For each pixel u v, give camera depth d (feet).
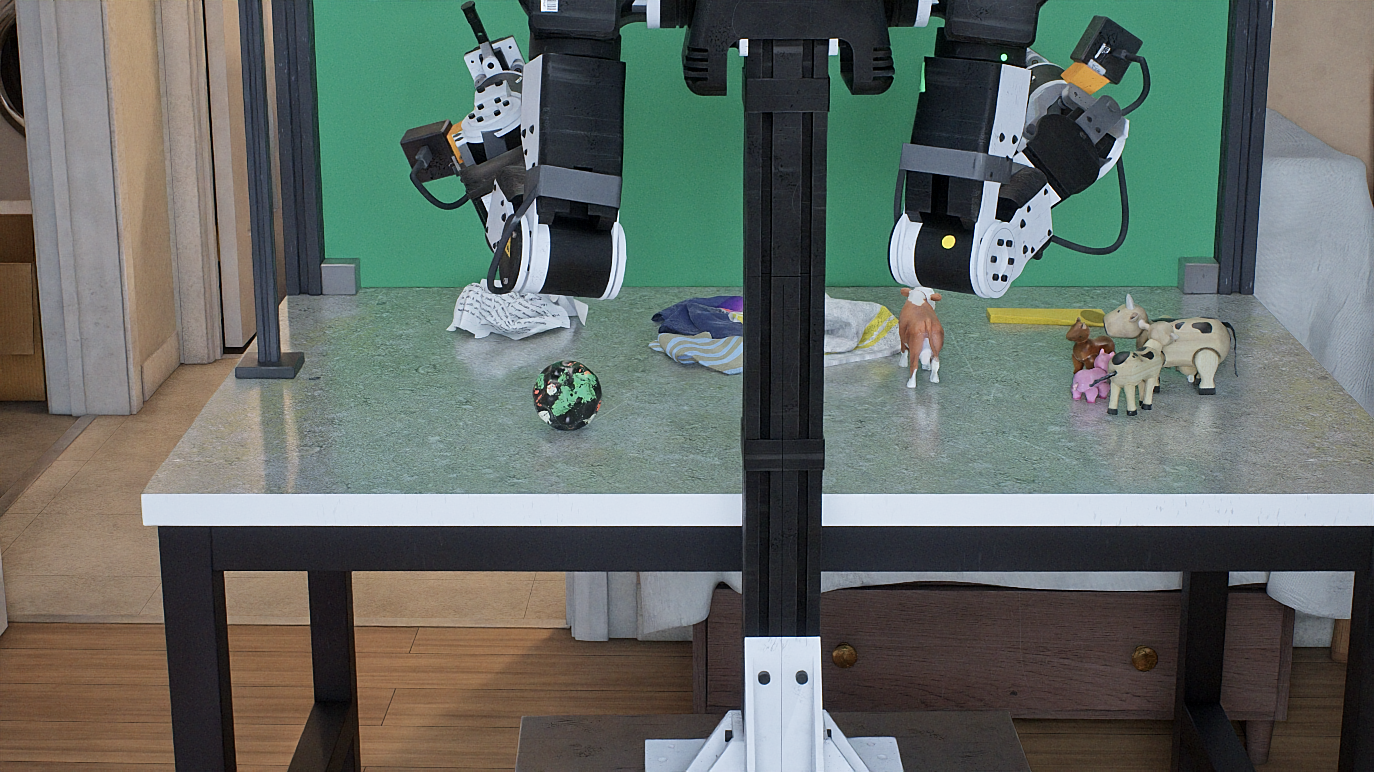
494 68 6.313
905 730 6.684
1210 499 6.263
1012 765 6.454
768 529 5.872
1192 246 8.539
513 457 6.600
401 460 6.577
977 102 5.452
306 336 7.928
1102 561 6.352
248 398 7.194
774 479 5.802
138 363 15.226
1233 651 9.740
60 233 14.796
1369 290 9.151
